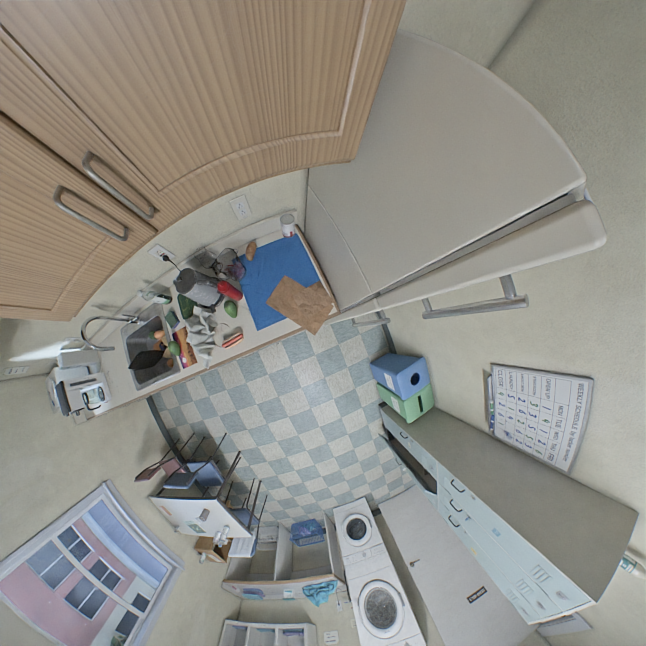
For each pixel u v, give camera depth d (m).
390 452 1.545
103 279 0.167
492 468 0.334
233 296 0.614
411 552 0.647
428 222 0.166
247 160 0.139
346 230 0.407
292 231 0.669
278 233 0.715
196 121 0.071
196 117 0.067
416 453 0.858
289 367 1.591
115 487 0.575
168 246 0.477
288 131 0.118
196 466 1.071
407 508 1.211
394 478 1.522
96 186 0.064
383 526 1.175
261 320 0.696
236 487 1.512
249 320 0.697
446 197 0.119
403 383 1.017
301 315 0.697
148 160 0.081
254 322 0.695
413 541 0.756
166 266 0.571
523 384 0.308
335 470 1.535
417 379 1.158
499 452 0.367
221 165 0.131
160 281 0.616
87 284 0.147
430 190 0.133
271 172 0.172
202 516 0.705
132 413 1.178
